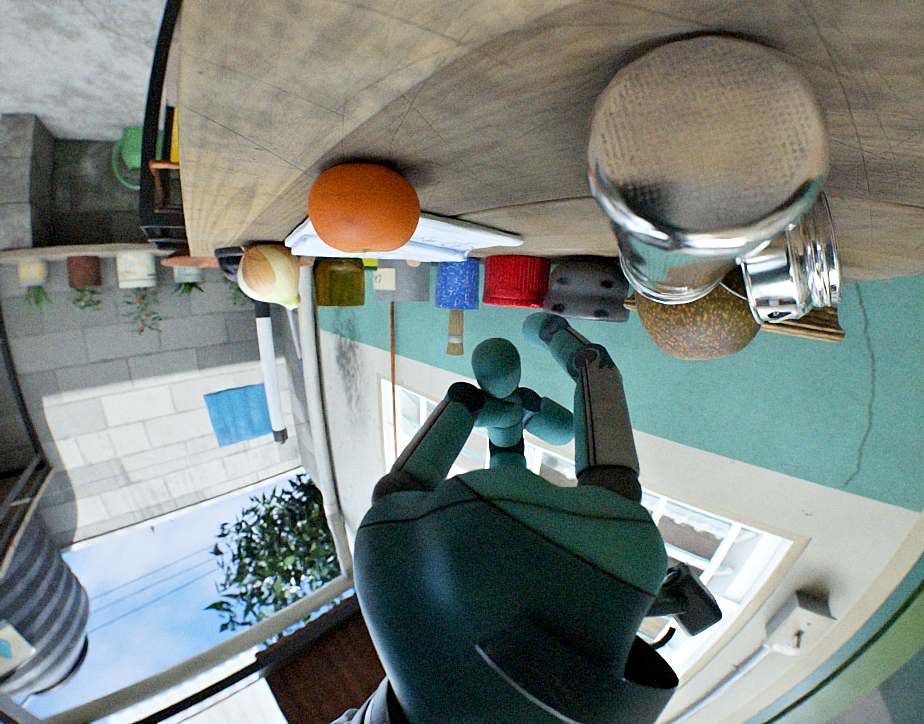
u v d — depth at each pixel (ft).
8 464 2.187
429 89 0.197
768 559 1.072
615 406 0.293
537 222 0.654
